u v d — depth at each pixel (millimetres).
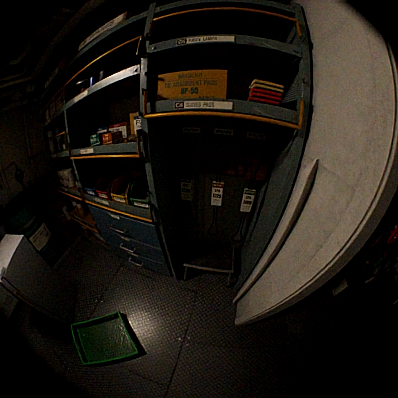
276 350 464
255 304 558
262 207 794
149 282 1078
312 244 288
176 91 403
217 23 296
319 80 221
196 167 809
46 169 1087
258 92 352
